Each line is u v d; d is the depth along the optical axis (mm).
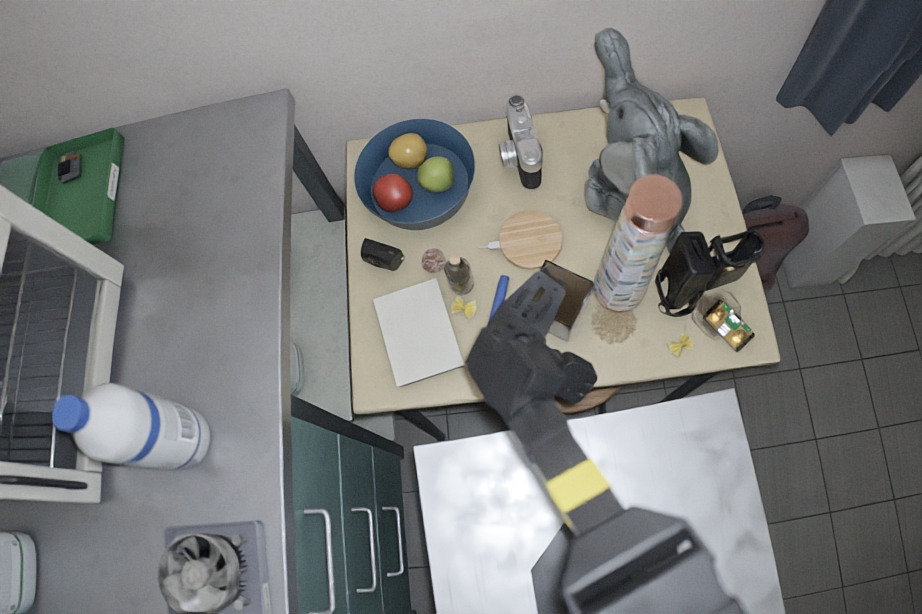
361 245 954
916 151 1217
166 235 817
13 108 833
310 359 1147
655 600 347
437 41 841
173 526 663
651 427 807
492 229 938
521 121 897
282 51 824
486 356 572
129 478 709
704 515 761
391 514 1277
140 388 747
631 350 853
